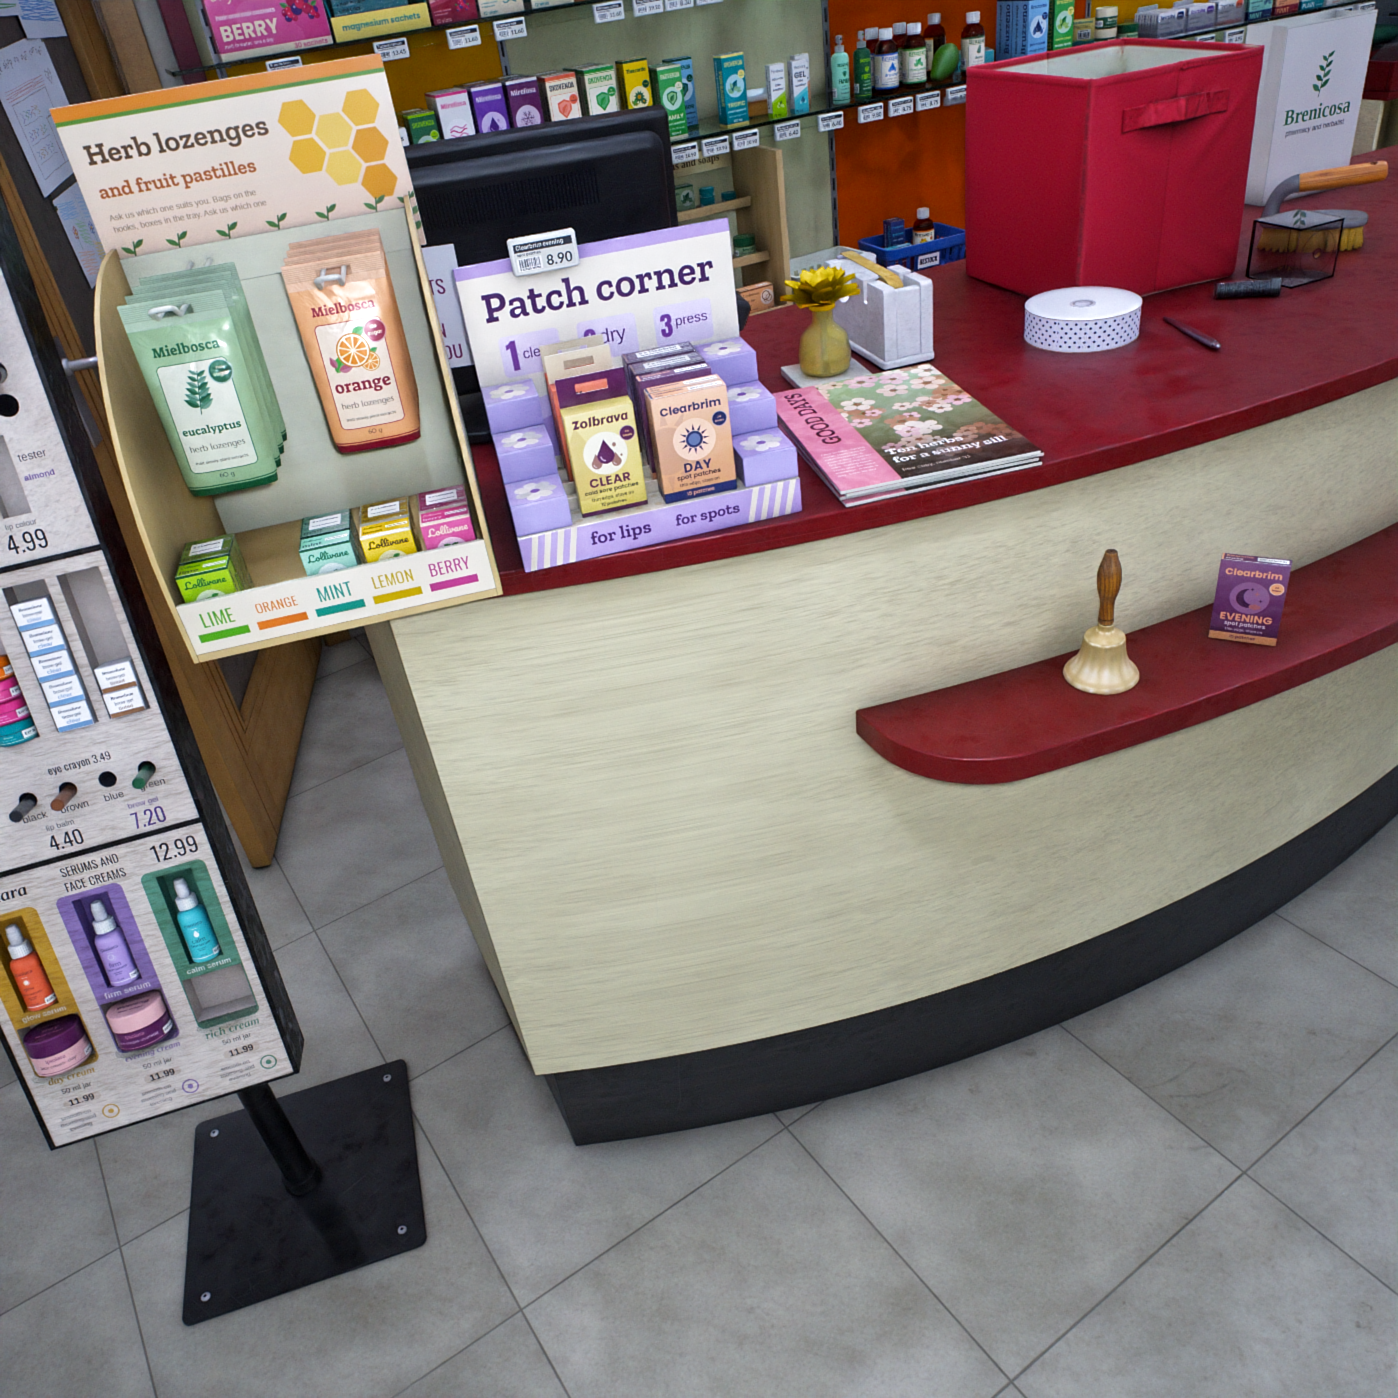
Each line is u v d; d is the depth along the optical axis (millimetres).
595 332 1158
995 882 1510
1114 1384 1340
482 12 2277
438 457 1237
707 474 1076
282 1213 1660
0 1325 1573
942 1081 1713
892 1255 1503
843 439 1205
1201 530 1307
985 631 1275
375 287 988
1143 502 1251
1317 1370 1323
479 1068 1841
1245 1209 1492
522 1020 1506
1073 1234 1495
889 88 2731
